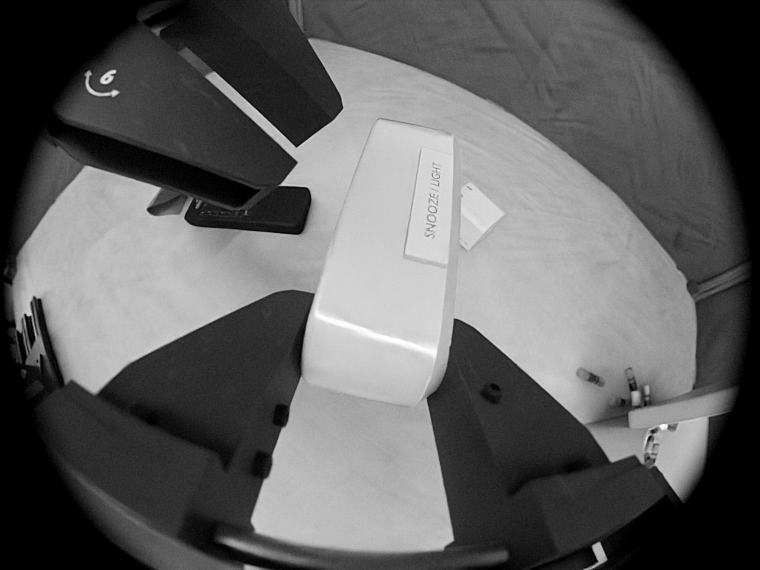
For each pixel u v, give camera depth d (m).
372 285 0.075
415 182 0.089
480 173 0.360
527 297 0.290
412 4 0.354
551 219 0.346
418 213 0.082
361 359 0.069
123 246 0.257
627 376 0.257
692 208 0.271
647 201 0.359
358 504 0.191
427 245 0.078
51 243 0.238
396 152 0.096
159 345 0.222
